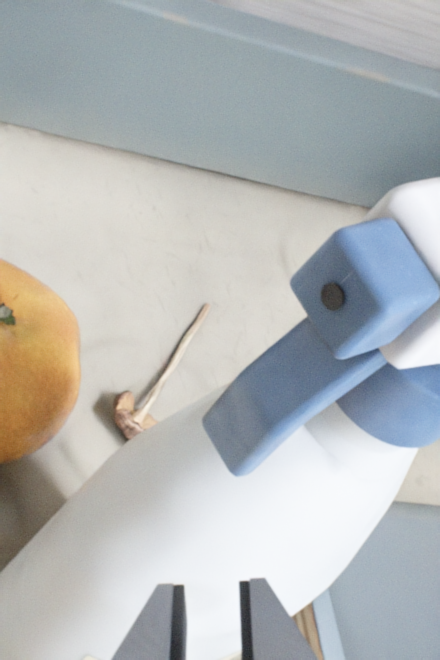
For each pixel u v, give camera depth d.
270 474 0.280
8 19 0.464
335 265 0.210
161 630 0.223
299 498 0.283
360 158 0.559
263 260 0.538
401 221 0.217
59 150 0.515
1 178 0.492
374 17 0.557
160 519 0.290
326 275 0.212
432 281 0.213
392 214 0.218
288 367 0.241
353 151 0.554
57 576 0.310
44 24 0.469
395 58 0.532
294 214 0.563
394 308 0.206
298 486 0.281
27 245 0.481
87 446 0.447
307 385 0.239
